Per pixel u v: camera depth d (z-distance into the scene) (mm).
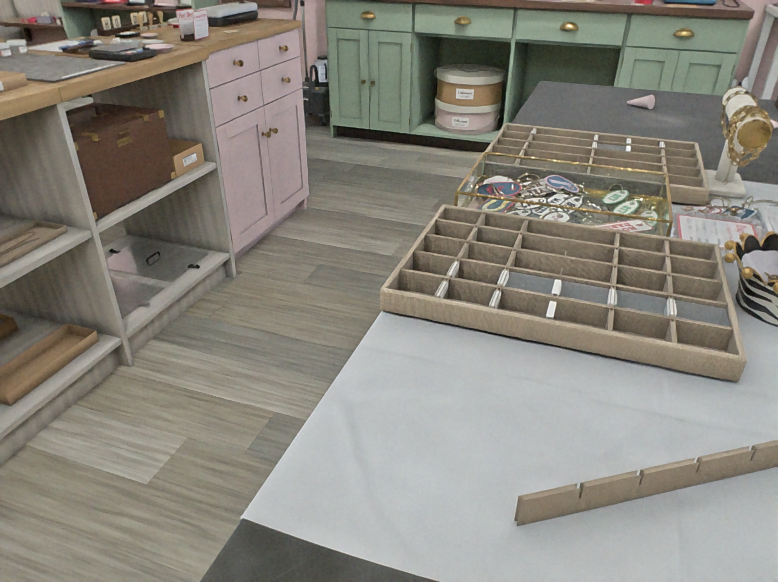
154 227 2501
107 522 1471
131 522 1472
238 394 1878
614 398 531
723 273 664
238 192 2464
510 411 515
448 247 740
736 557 397
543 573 385
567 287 660
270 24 2528
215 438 1716
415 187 3397
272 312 2280
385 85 3861
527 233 751
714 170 1043
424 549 399
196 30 2097
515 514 414
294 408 1827
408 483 447
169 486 1567
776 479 454
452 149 3990
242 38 2263
